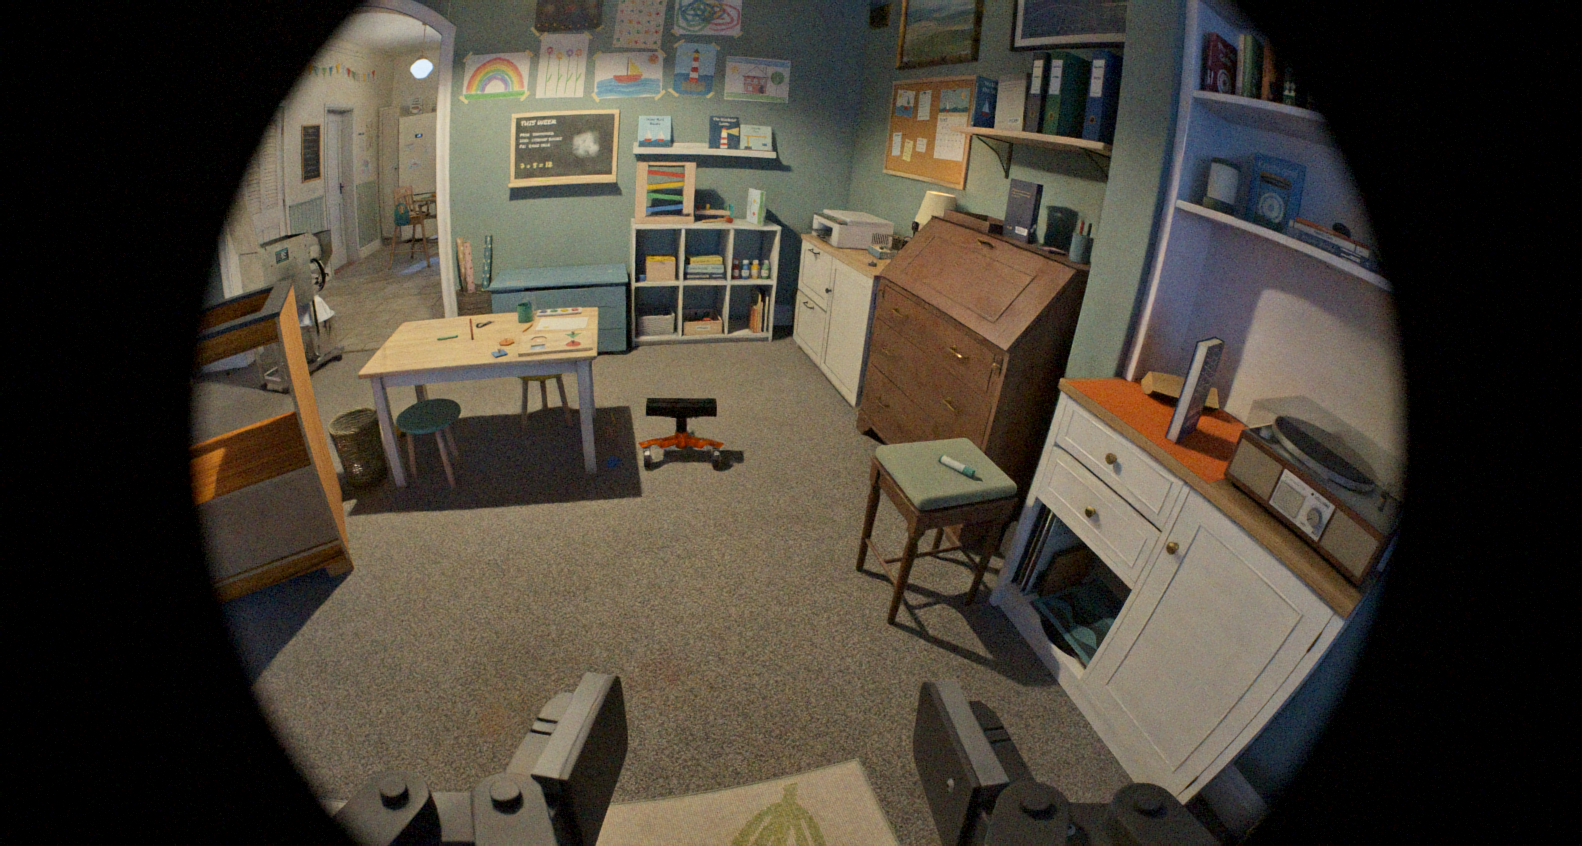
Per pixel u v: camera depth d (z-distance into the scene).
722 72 3.104
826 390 3.129
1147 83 1.153
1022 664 1.523
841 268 2.825
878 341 2.492
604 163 3.156
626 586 1.683
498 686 1.264
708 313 3.699
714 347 3.553
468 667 1.293
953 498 1.460
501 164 2.940
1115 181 1.355
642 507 2.050
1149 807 0.061
